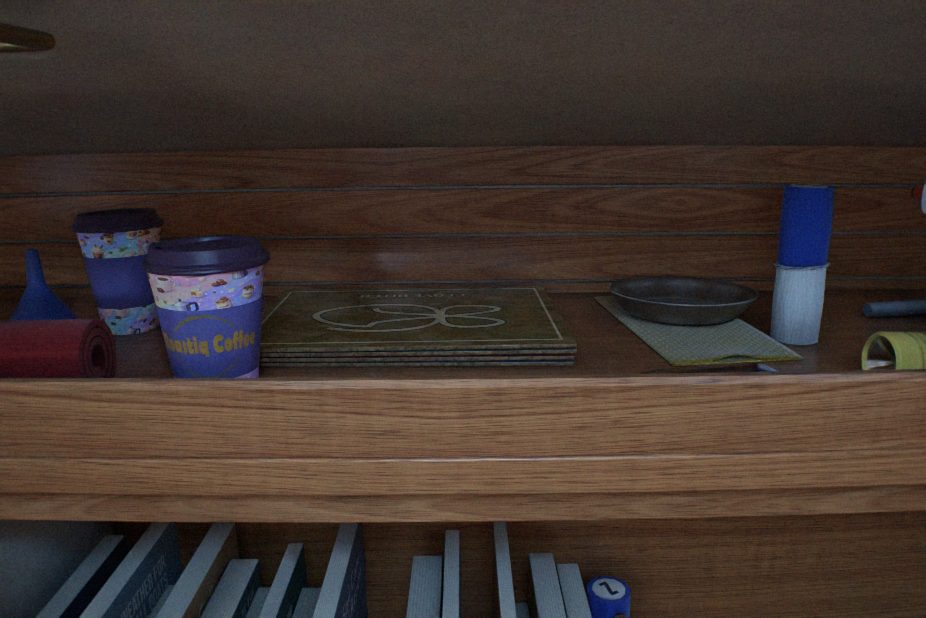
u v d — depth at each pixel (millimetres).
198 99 548
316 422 413
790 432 416
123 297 662
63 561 591
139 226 649
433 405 411
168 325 460
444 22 382
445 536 620
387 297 740
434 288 779
